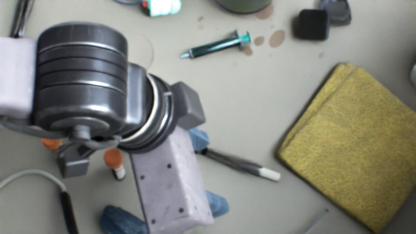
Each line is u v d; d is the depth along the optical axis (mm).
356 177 711
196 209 548
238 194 712
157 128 556
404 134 725
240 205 708
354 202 701
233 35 773
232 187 714
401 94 757
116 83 484
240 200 710
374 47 775
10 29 765
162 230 550
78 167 599
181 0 785
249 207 707
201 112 594
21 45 487
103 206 702
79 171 605
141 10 779
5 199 700
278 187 716
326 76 760
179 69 756
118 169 664
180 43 767
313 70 762
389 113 730
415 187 721
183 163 565
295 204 710
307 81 757
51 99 467
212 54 764
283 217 705
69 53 474
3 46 482
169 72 755
